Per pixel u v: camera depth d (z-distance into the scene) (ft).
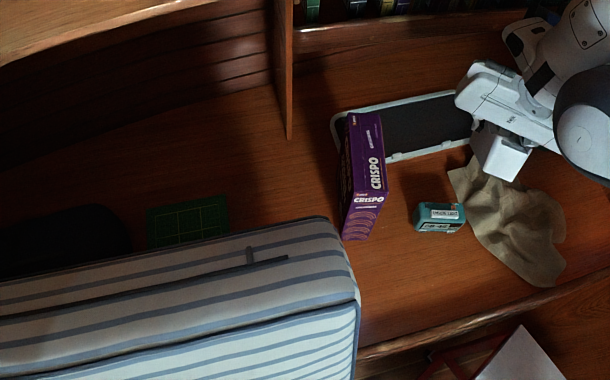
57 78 2.397
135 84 2.737
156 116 2.971
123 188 2.670
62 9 0.700
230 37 2.766
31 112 2.471
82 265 1.150
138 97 2.809
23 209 2.541
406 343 2.204
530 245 2.559
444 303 2.448
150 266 1.119
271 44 2.921
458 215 2.484
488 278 2.542
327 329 1.056
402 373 4.834
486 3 2.390
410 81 3.310
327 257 1.121
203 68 2.860
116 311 1.004
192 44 2.675
